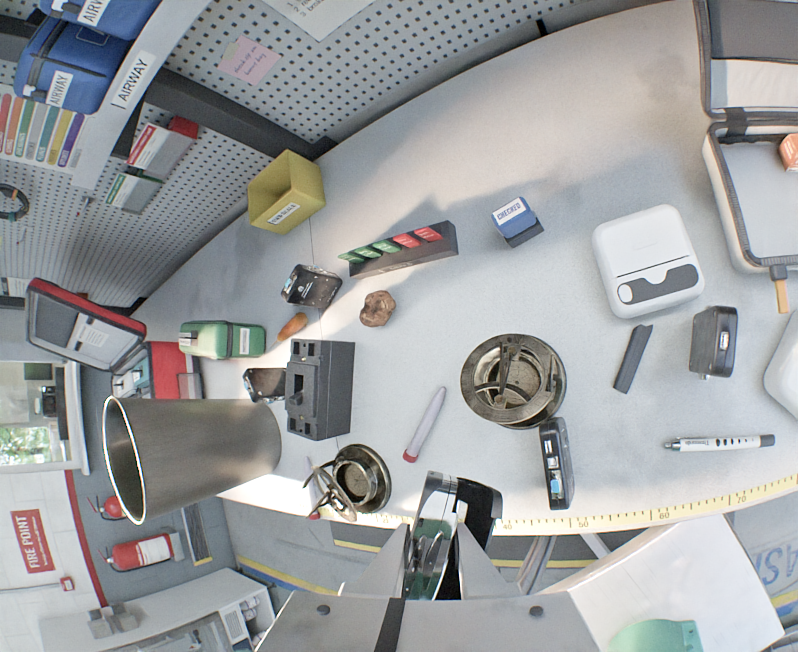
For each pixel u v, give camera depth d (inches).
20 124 12.77
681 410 12.01
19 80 5.80
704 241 11.64
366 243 22.17
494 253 17.40
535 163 16.24
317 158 26.27
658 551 14.32
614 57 13.46
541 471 15.37
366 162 22.66
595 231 13.10
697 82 10.97
